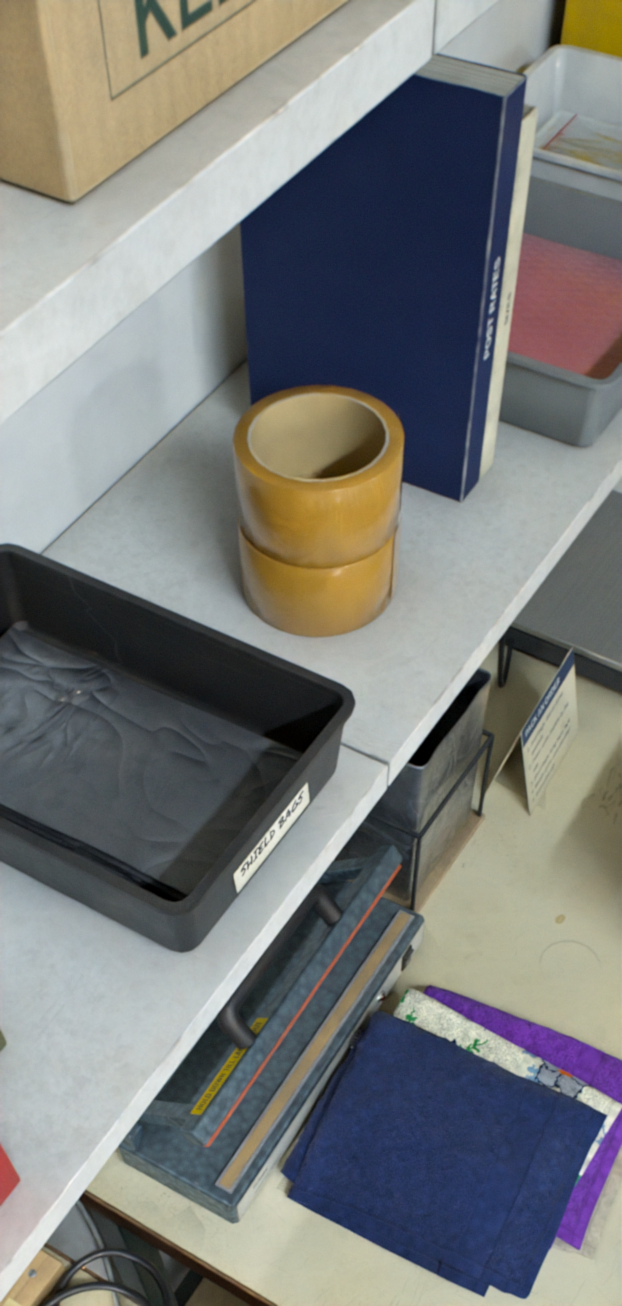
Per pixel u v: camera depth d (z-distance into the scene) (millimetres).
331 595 688
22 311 285
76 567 748
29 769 644
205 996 592
